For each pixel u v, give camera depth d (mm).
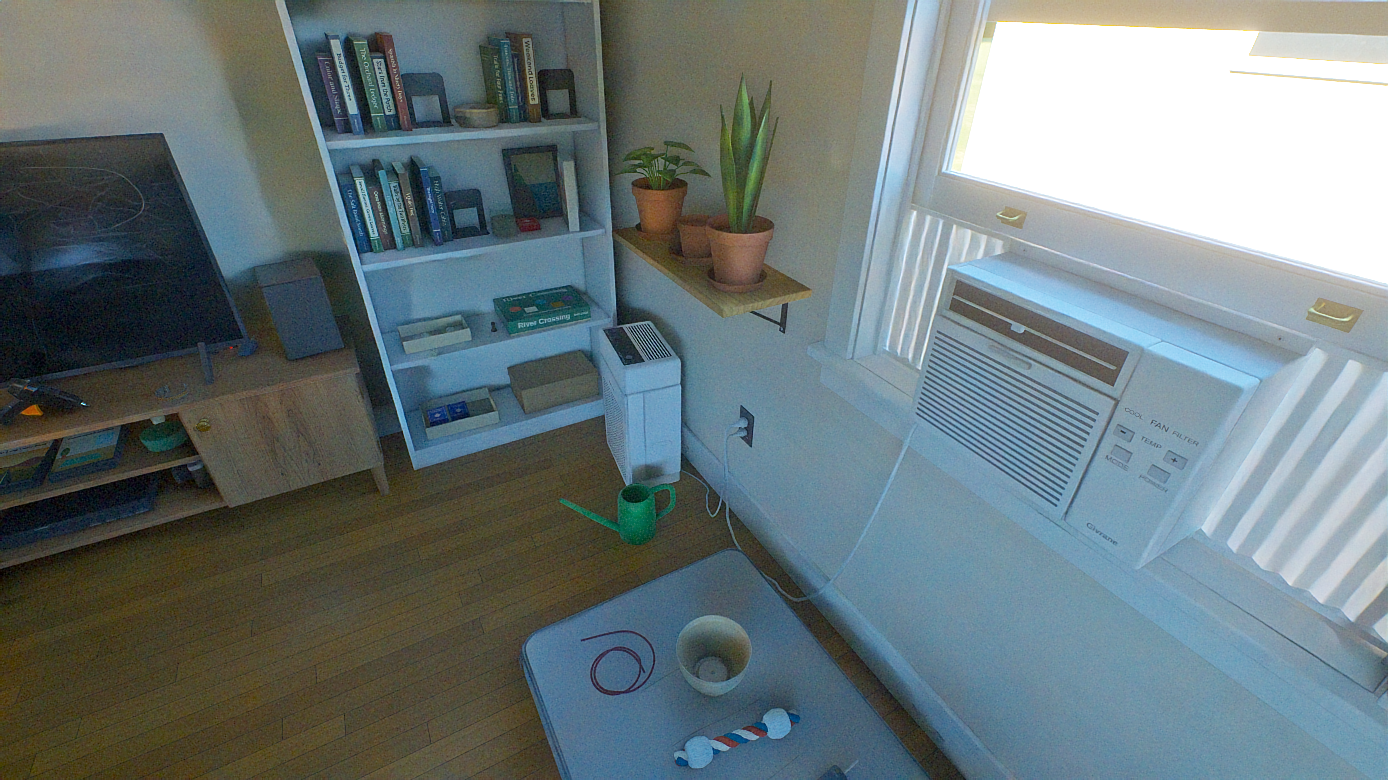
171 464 1672
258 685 1478
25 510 1664
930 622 1317
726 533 1929
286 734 1381
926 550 1271
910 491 1268
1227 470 800
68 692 1455
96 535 1655
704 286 1385
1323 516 763
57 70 1481
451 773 1317
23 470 1583
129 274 1538
